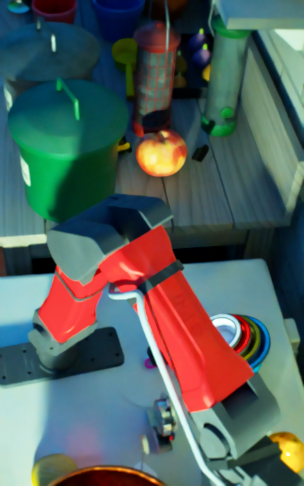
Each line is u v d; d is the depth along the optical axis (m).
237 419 0.694
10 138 1.406
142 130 1.415
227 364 0.708
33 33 1.302
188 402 0.723
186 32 1.706
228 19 0.970
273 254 1.498
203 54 1.560
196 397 0.704
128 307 1.187
